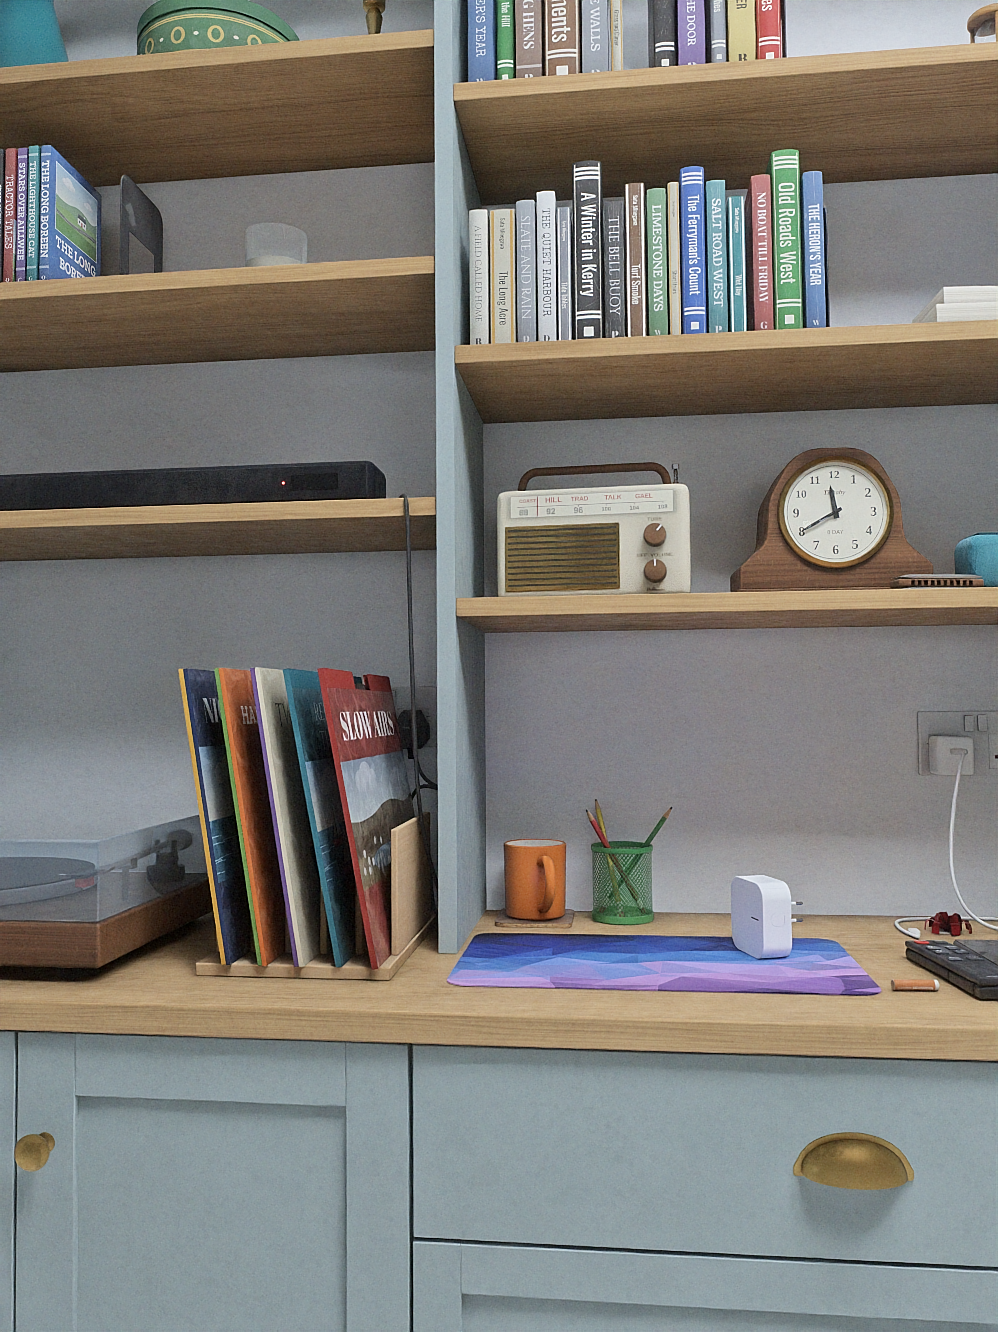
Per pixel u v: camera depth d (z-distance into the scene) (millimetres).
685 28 1246
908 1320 919
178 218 1564
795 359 1223
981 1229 908
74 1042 1015
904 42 1446
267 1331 987
